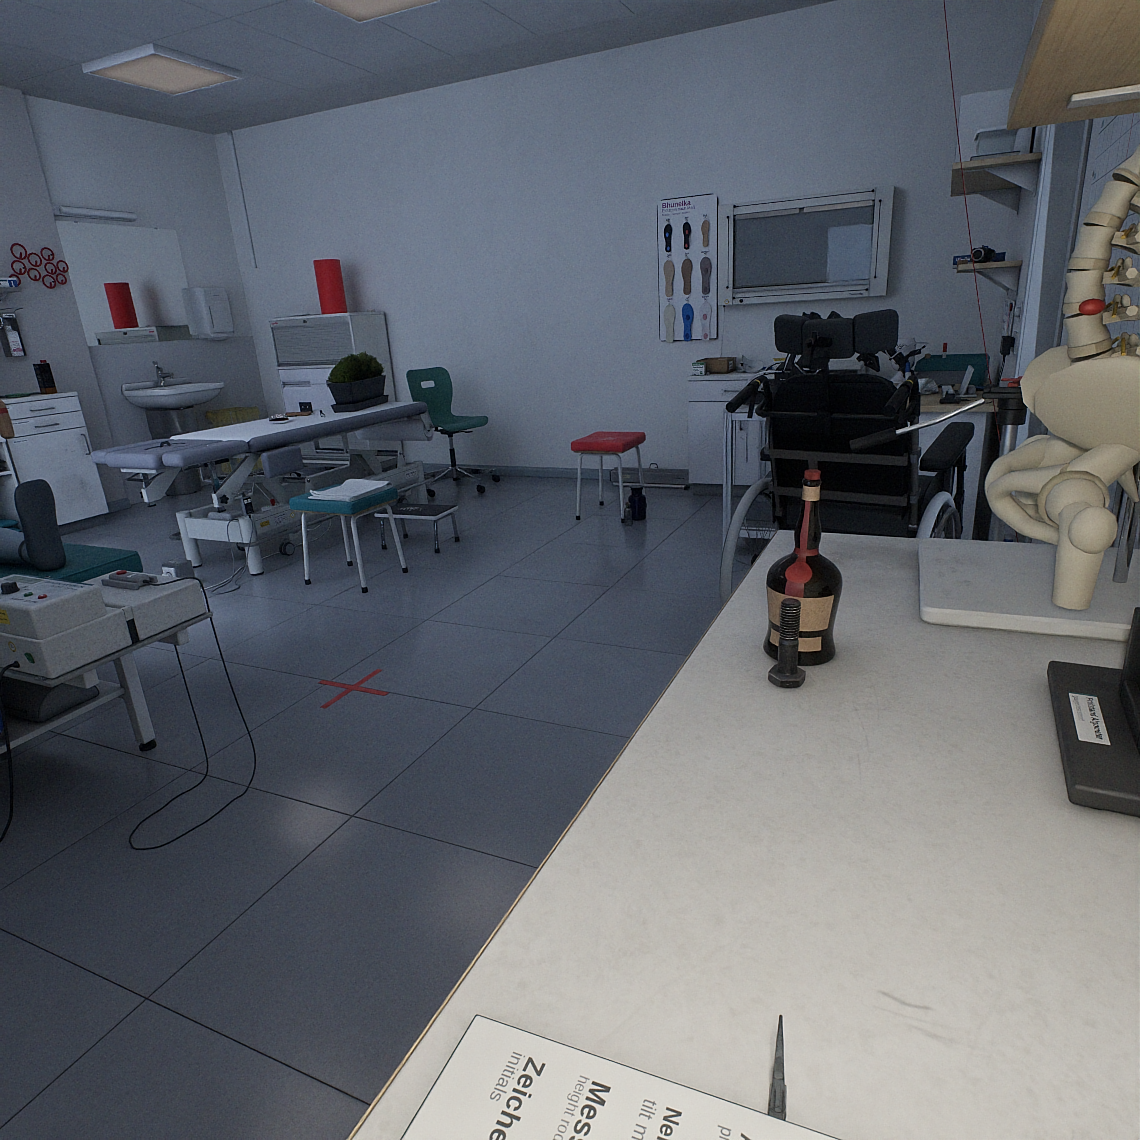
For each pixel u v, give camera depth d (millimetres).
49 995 1466
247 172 6152
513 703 2466
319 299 5804
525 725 2329
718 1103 287
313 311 6322
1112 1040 311
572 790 1998
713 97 4570
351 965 1492
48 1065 1323
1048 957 351
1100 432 654
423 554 4109
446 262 5666
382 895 1670
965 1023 322
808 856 424
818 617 627
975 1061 306
